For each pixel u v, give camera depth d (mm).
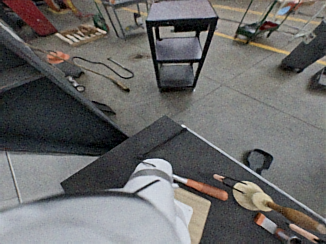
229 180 319
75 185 333
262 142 1300
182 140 390
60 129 518
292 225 251
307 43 1529
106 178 339
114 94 1851
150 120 1543
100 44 2833
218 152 362
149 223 51
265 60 2121
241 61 2144
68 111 467
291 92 1674
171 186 164
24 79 250
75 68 1994
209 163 346
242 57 2212
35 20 2942
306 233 224
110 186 327
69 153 614
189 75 1726
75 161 596
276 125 1404
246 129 1397
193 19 830
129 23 3483
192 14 869
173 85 1626
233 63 2124
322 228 155
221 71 2018
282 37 2539
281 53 2213
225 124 1449
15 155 389
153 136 404
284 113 1489
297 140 1291
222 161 347
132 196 85
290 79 1819
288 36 2548
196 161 351
